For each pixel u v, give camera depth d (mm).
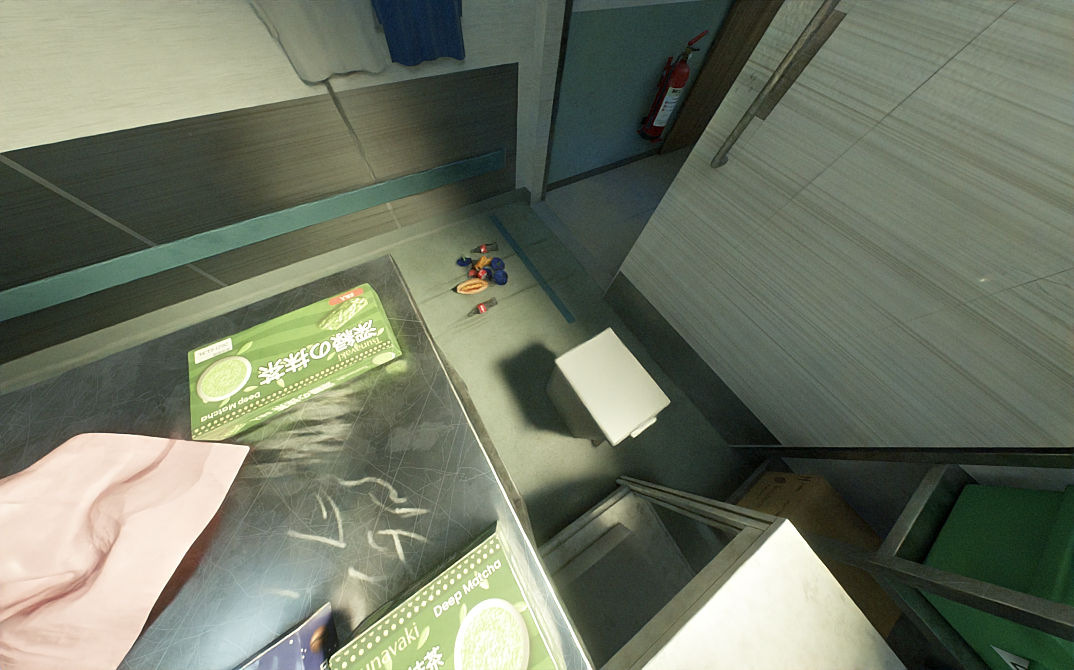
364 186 1176
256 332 300
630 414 714
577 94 1367
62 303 937
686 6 1293
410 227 1475
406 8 803
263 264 1211
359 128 1001
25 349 982
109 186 784
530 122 1340
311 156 991
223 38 691
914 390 555
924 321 501
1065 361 397
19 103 609
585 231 1674
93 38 597
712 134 660
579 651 225
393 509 262
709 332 936
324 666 197
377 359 310
